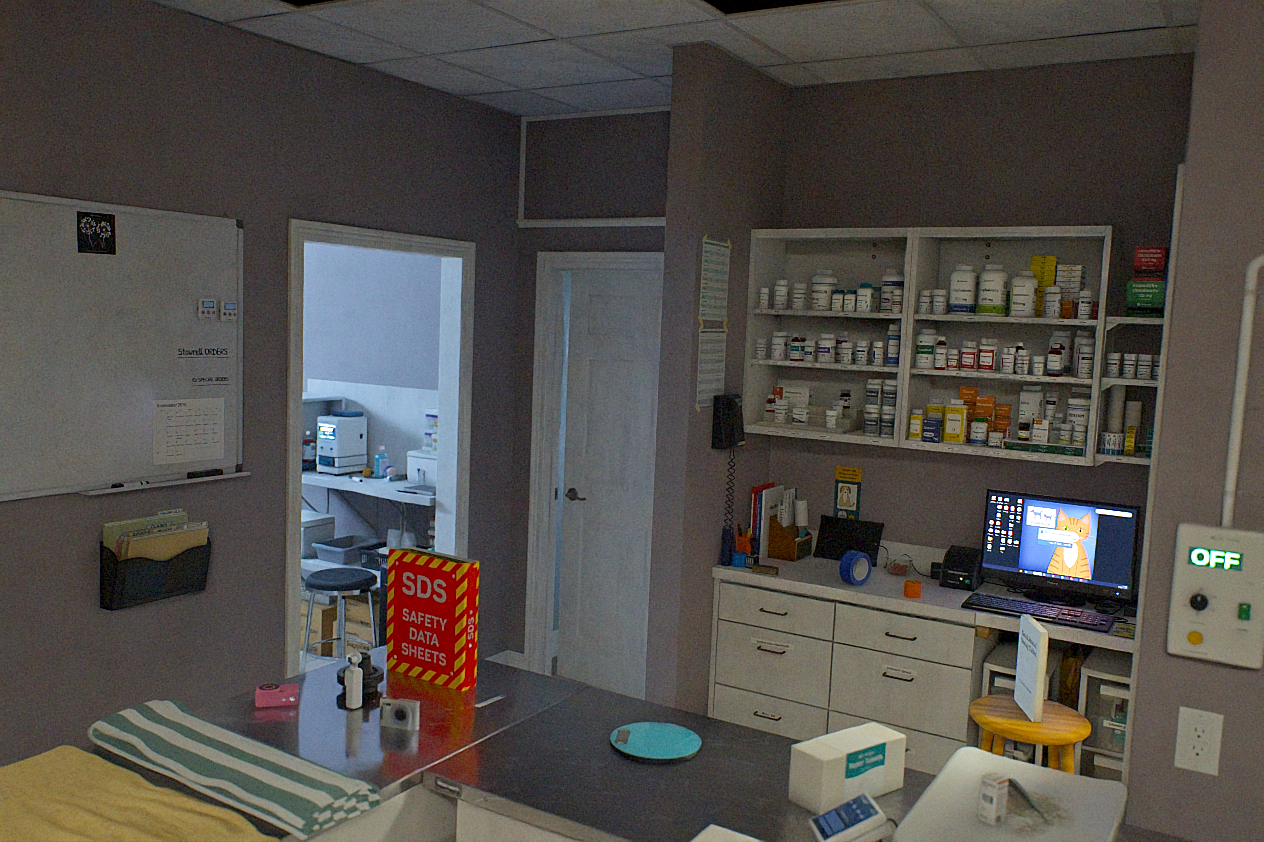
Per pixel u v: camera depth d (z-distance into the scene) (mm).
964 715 3529
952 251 3899
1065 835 1772
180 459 3589
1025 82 3738
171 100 3457
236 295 3726
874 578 3888
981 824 1800
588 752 2197
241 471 3800
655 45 3646
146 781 1967
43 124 3109
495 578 5182
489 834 2029
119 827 1769
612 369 5047
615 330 5033
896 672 3641
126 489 3364
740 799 2008
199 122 3553
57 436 3216
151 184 3422
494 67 4067
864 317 3905
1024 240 3766
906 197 3984
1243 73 1818
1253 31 1807
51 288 3160
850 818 1800
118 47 3285
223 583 3802
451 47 3795
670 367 3724
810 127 4162
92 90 3226
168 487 3574
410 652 2609
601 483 5140
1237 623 1844
